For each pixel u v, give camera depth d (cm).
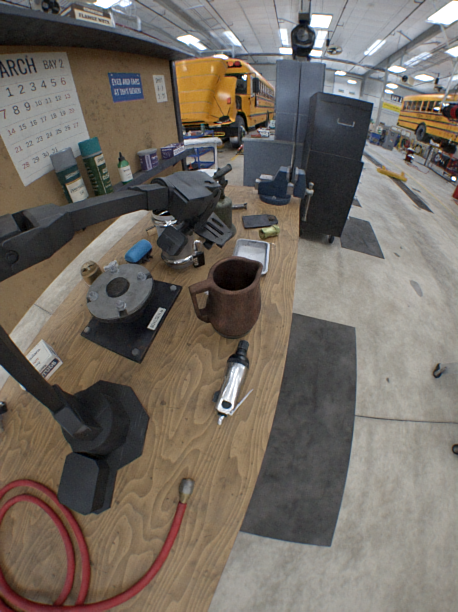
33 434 32.9
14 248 11.0
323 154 146.0
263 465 88.5
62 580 12.6
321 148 144.0
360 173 143.5
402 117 801.3
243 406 39.6
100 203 18.4
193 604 12.6
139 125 69.9
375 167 500.2
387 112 1204.0
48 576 12.4
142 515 24.4
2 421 33.3
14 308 42.5
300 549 52.9
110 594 12.6
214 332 52.3
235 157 483.9
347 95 1265.5
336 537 53.5
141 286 49.6
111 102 52.3
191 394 42.0
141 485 28.7
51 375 44.2
